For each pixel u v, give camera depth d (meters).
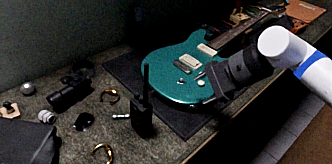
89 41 0.938
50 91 0.811
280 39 0.447
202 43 0.983
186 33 1.176
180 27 1.219
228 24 1.275
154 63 0.889
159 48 0.958
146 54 1.014
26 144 0.569
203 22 1.210
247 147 1.617
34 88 0.792
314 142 0.965
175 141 0.695
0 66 0.745
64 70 0.900
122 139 0.687
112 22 0.968
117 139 0.686
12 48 0.741
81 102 0.784
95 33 0.938
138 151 0.661
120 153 0.652
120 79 0.880
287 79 1.636
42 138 0.584
